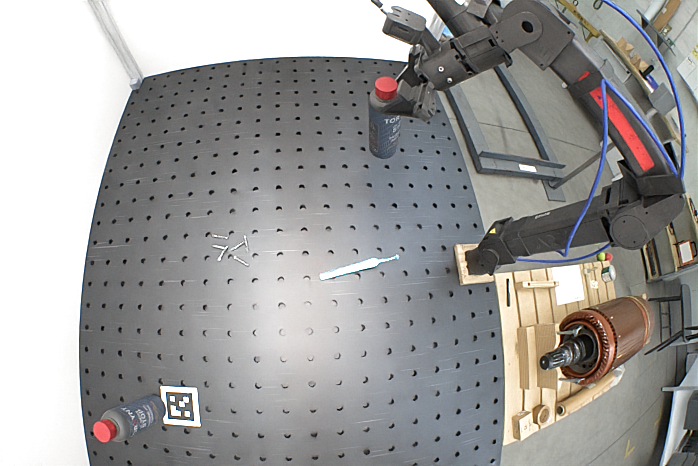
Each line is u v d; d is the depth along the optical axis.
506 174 1.397
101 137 0.590
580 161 1.509
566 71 0.152
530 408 0.938
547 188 1.401
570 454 0.919
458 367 0.489
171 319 0.517
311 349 0.503
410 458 0.437
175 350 0.500
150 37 0.580
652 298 1.077
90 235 0.567
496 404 0.460
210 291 0.533
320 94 0.676
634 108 0.108
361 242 0.560
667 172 0.101
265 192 0.592
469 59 0.233
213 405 0.471
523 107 1.534
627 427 0.882
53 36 0.326
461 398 0.469
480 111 1.577
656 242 1.197
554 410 0.920
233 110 0.661
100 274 0.541
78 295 0.516
